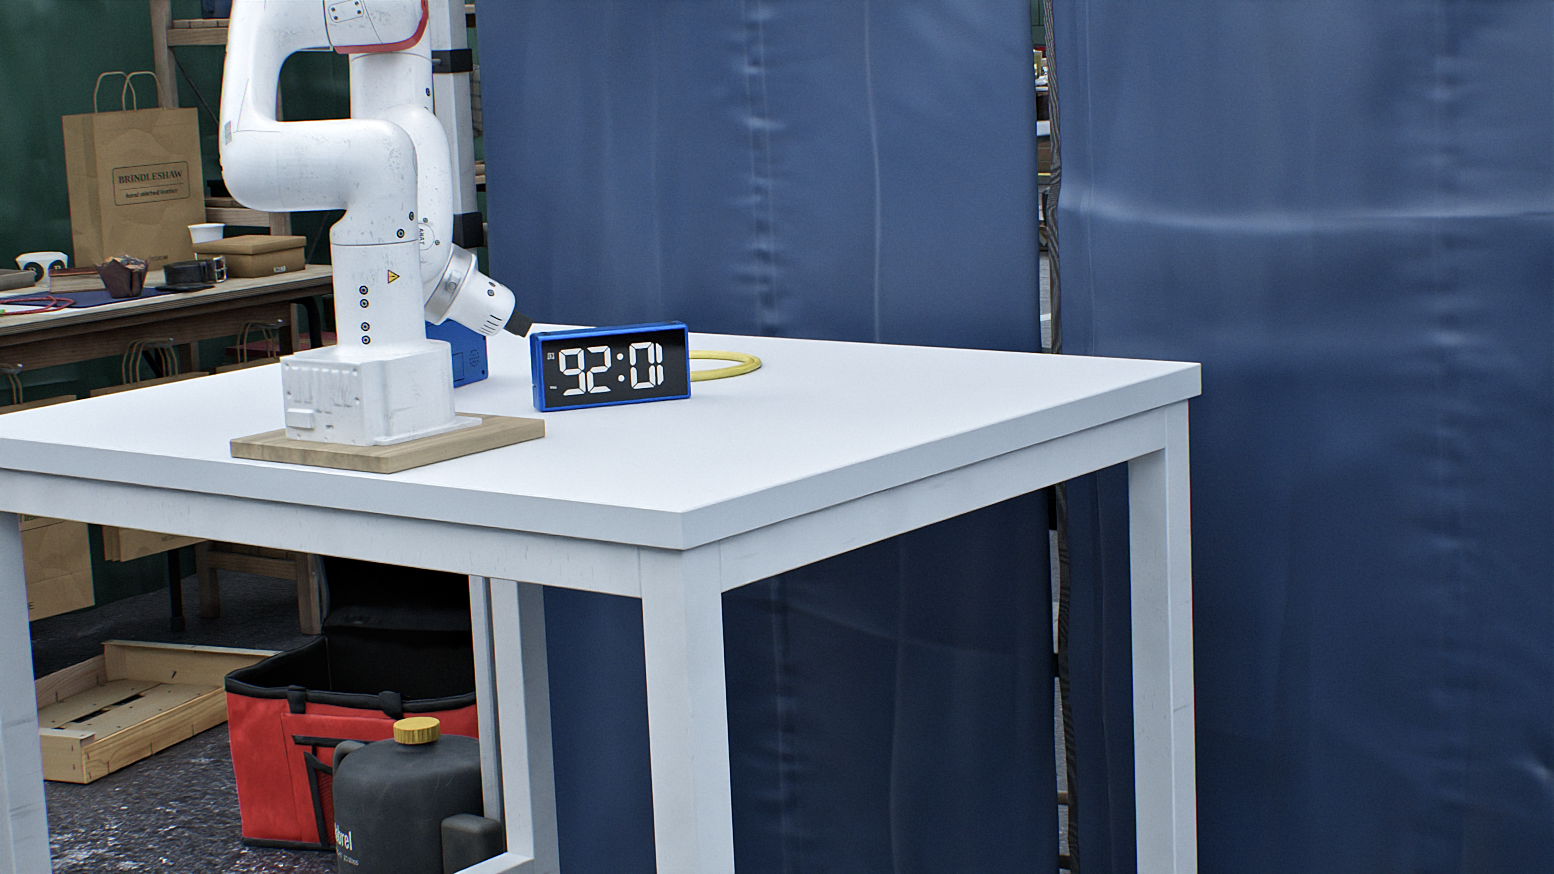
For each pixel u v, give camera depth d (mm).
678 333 2755
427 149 2625
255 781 4296
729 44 3322
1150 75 2964
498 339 3280
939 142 3157
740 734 3493
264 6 2585
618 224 3479
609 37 3440
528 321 2704
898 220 3211
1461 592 2845
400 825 3779
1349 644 2937
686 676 2247
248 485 2522
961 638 3262
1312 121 2851
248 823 4312
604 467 2414
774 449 2464
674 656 2252
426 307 2670
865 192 3232
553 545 2314
